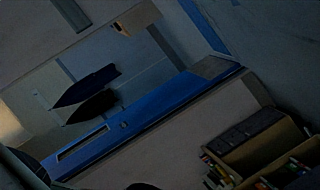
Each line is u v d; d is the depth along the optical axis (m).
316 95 4.560
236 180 4.985
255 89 5.785
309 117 5.151
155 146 5.709
